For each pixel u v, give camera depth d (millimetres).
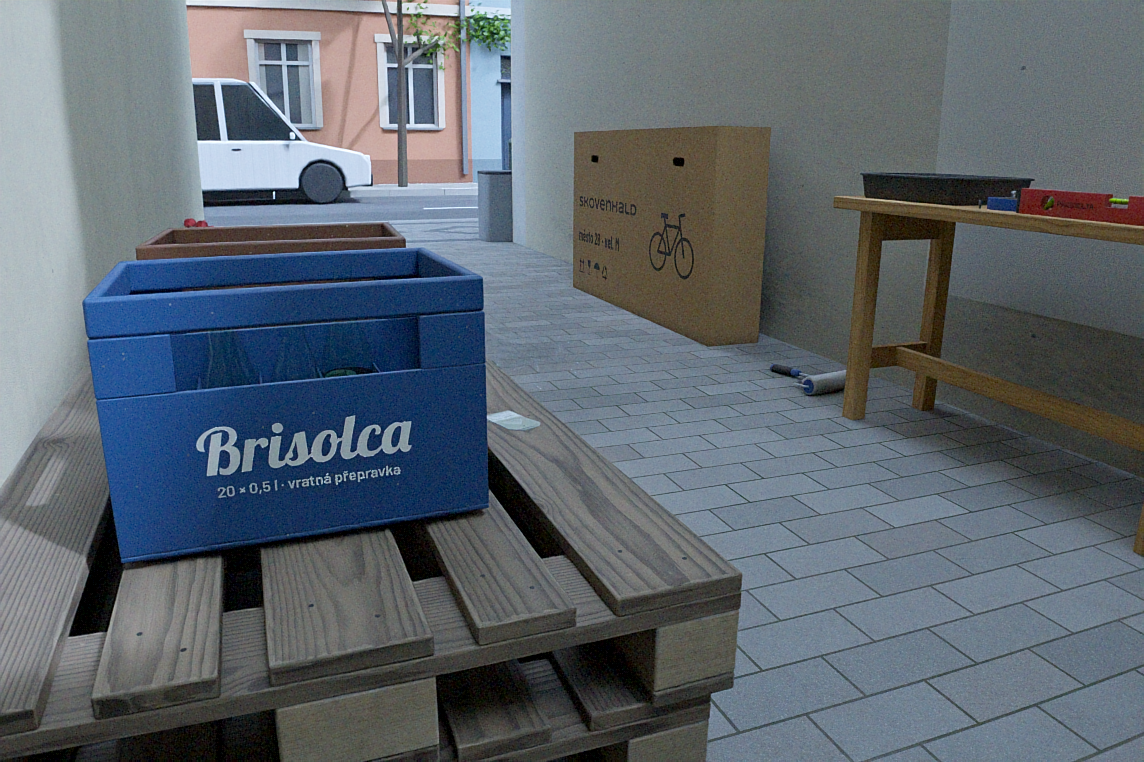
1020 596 1358
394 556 891
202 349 1093
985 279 2245
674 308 3331
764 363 2867
